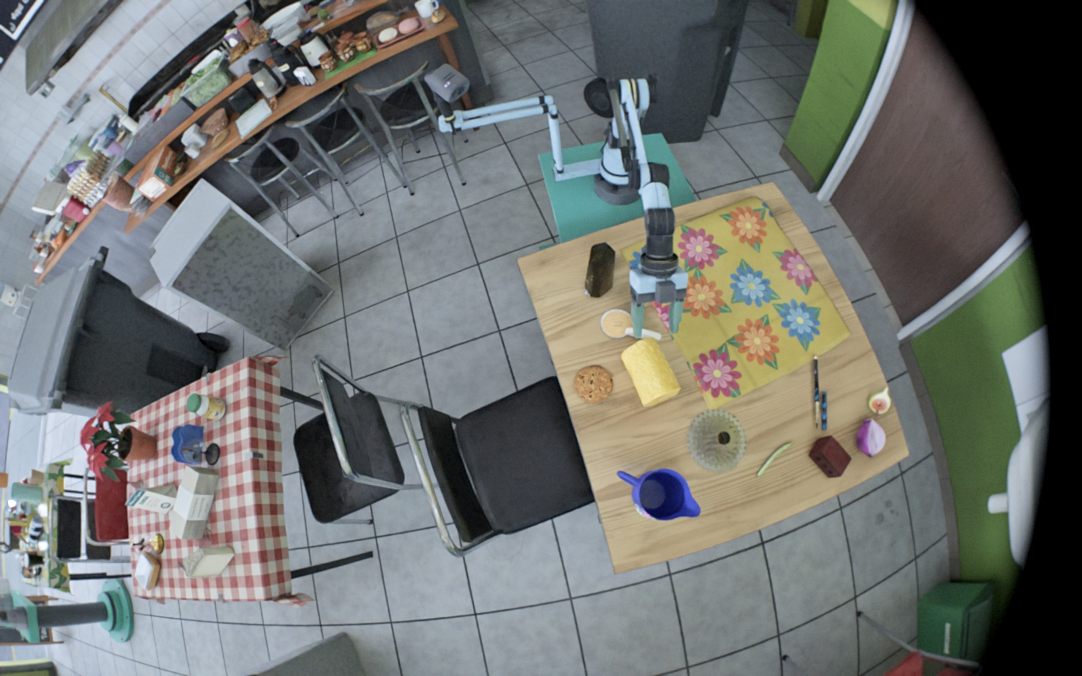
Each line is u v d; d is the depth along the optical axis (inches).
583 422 31.36
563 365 33.29
